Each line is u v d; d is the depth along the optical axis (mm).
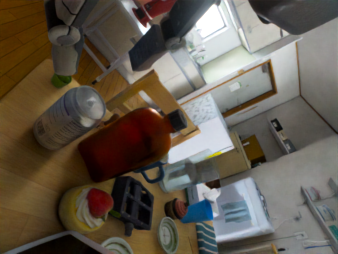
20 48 1010
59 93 337
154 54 101
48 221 219
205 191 711
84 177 310
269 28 1886
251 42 2016
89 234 263
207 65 2524
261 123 3225
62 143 252
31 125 258
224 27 2284
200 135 1674
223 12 2059
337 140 2020
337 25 1530
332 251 1511
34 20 1203
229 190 1939
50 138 239
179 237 487
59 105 219
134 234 348
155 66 2060
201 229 607
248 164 2558
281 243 1748
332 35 1636
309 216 1749
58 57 74
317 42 1895
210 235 678
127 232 312
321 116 2587
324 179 1868
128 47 1877
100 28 1705
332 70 1867
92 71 1640
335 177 1818
